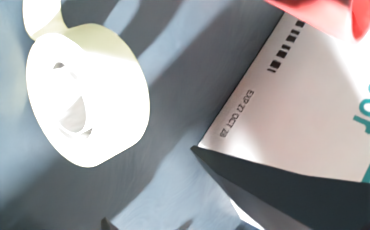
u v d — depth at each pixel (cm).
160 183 30.6
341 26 19.8
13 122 18.2
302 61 33.1
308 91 31.6
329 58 32.3
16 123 18.4
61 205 23.0
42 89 17.5
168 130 28.6
